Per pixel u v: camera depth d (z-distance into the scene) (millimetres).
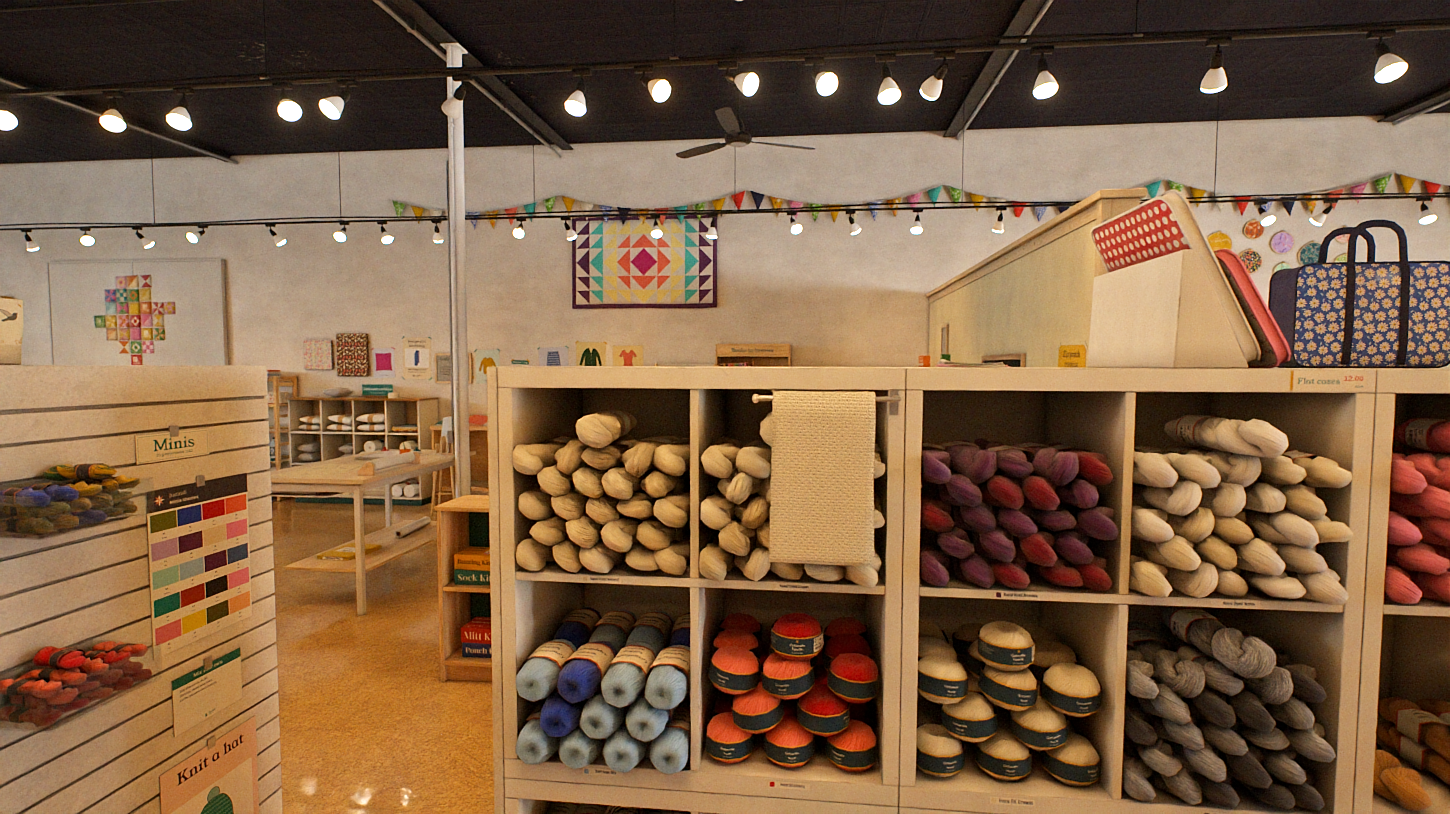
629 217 7781
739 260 7697
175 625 1738
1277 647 1225
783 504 1078
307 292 8309
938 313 6977
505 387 1227
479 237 8025
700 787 1226
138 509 1641
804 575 1228
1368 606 1085
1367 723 1094
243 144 7888
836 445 1065
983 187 7359
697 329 7795
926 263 7470
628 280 7820
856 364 7615
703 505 1177
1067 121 7084
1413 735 1230
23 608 1402
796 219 7601
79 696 1421
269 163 8271
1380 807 1131
